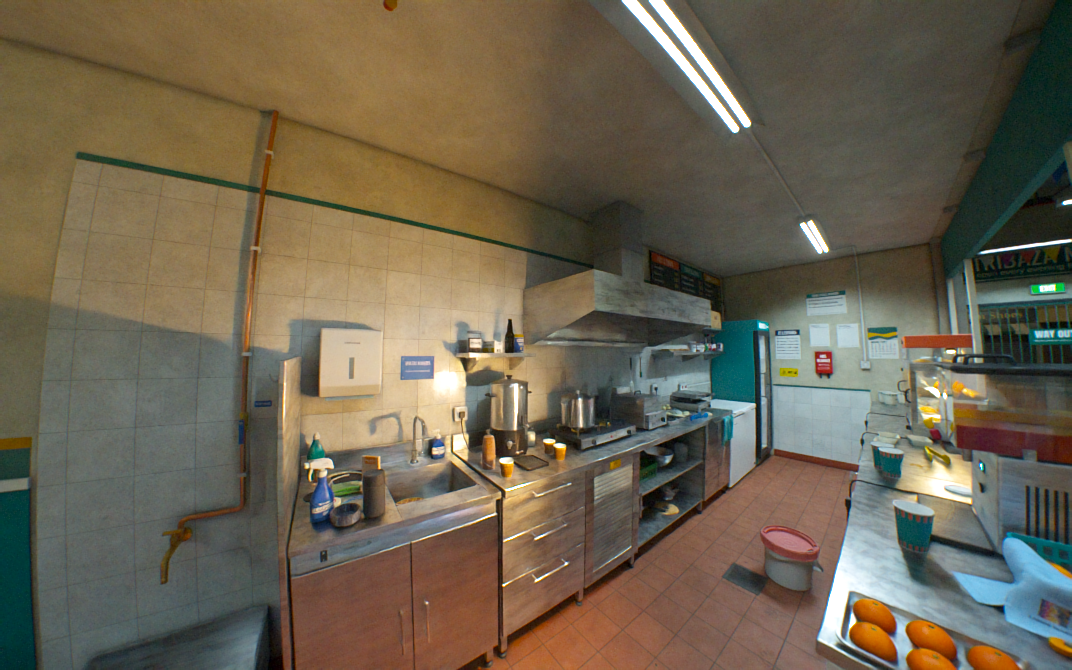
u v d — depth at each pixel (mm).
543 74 1187
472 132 1547
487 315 2018
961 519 811
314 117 1375
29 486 811
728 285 4531
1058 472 584
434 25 969
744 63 1078
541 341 2232
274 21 904
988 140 1303
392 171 1687
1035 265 4374
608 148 1672
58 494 857
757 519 2381
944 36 858
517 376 2134
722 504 2675
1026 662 389
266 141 1316
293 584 829
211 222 1184
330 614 878
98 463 931
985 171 1397
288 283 1359
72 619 838
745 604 1529
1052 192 4204
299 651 815
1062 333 4098
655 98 1293
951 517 830
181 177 1118
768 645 1272
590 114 1412
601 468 1705
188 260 1133
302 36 969
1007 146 1124
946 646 438
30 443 827
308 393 1384
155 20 838
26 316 840
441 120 1451
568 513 1535
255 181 1289
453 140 1608
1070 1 613
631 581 1770
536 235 2322
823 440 3450
